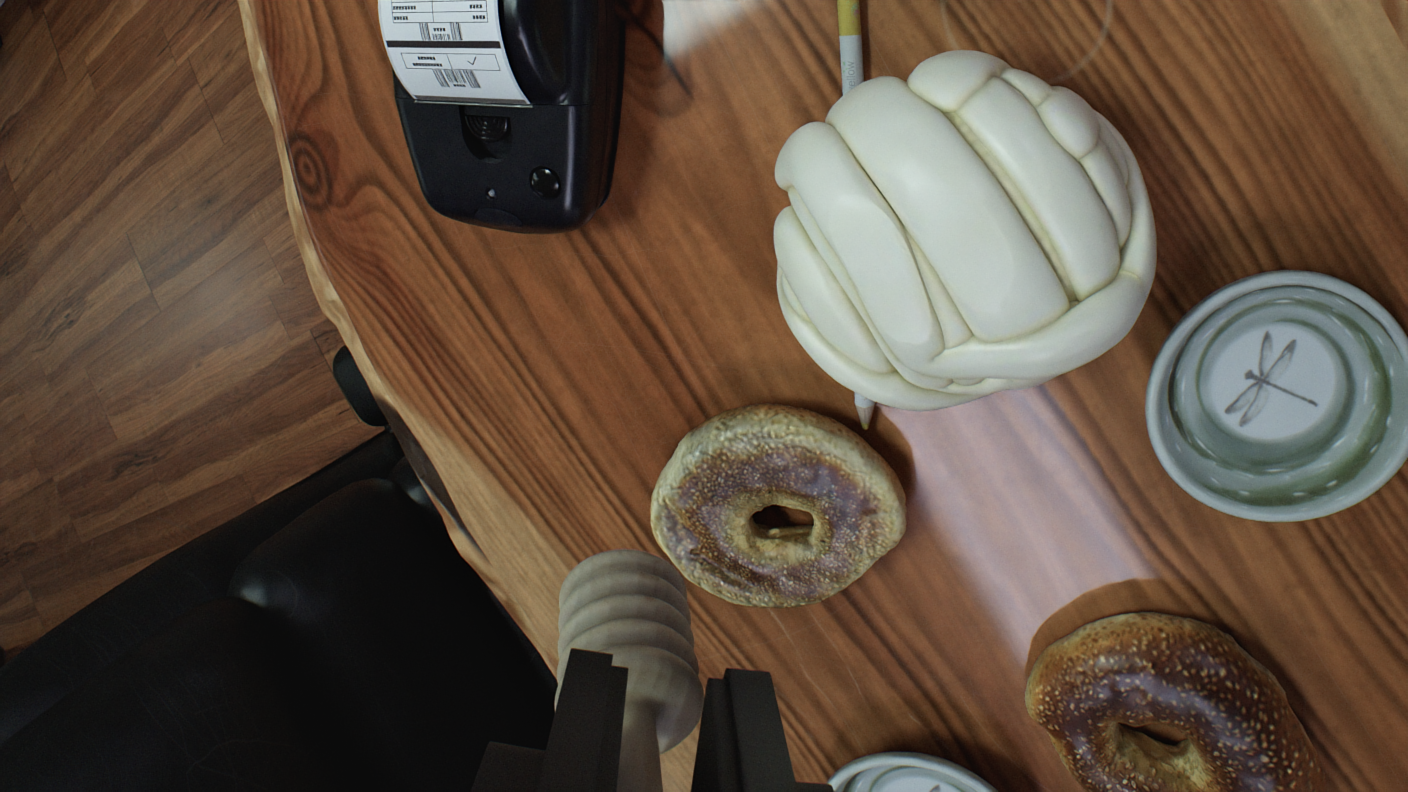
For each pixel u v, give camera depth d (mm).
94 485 1830
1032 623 309
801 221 271
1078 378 304
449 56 337
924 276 241
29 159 1850
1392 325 241
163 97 1617
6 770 325
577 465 388
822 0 339
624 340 376
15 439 1978
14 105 1870
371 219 429
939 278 241
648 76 368
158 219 1643
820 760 345
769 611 353
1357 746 263
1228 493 265
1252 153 279
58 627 416
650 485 374
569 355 387
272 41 452
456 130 358
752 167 352
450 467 417
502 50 326
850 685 339
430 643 473
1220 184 284
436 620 485
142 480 1741
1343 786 265
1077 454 303
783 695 351
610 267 377
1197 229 287
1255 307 270
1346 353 258
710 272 360
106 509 1816
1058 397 306
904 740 330
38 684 384
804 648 347
